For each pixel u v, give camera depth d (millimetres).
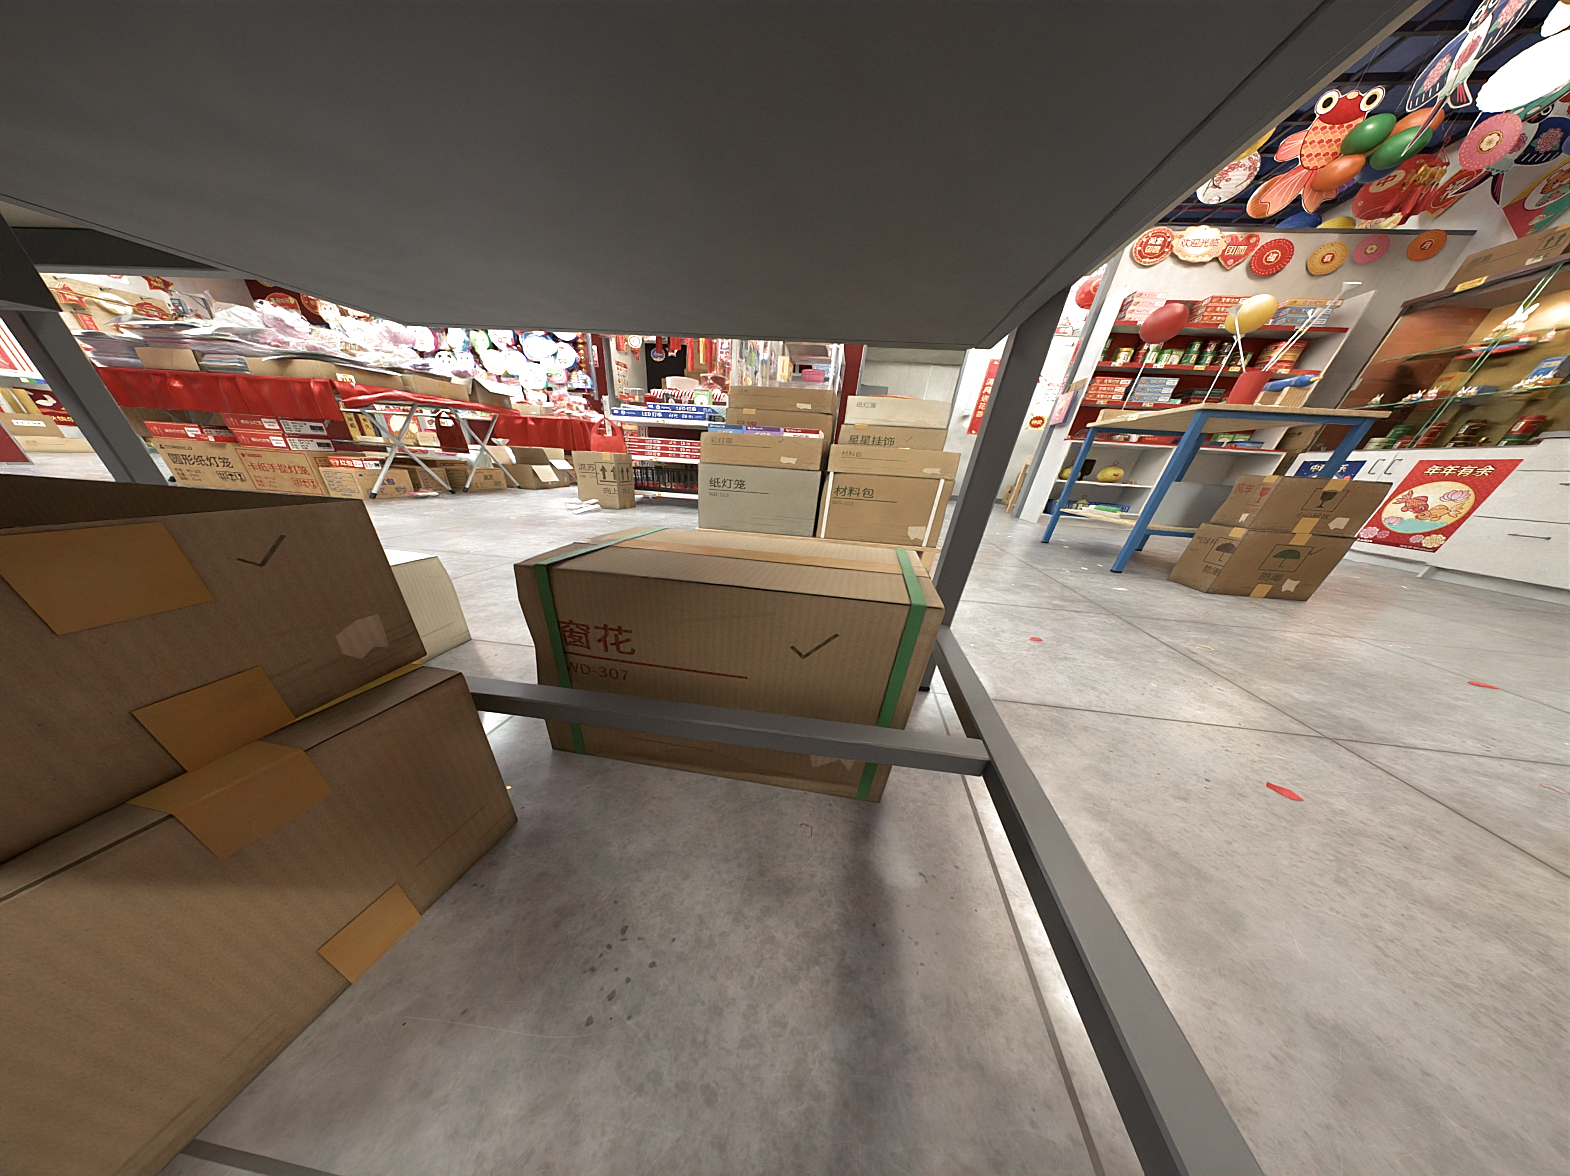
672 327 288
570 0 81
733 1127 239
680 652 413
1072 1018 298
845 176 125
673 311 255
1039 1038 286
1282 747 632
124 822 186
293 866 241
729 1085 255
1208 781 548
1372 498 1316
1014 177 121
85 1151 186
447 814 337
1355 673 916
